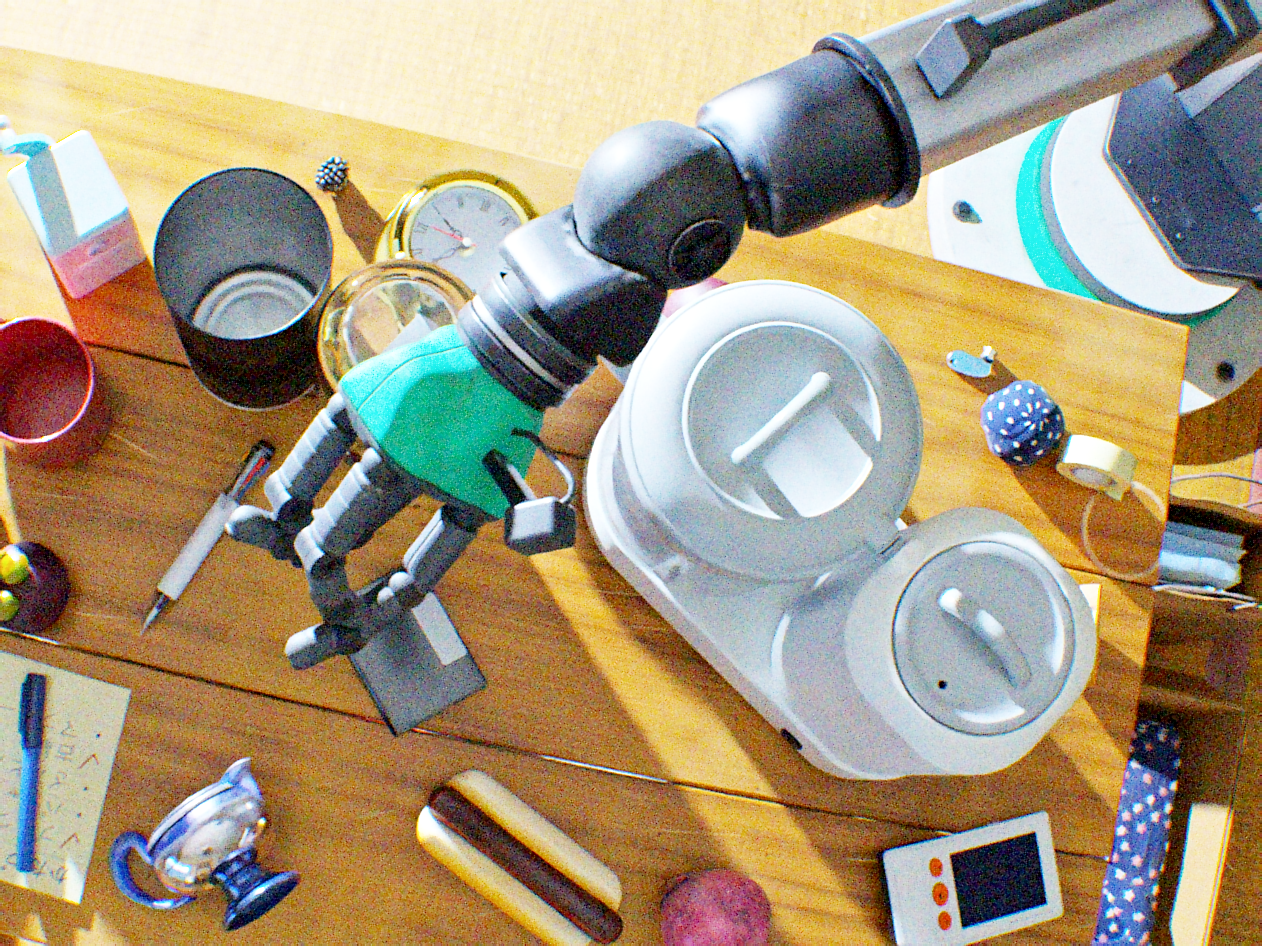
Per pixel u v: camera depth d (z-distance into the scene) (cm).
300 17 192.0
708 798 112.9
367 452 72.5
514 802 107.2
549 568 114.1
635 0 198.4
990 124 73.8
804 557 91.6
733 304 93.3
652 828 112.0
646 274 71.8
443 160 118.1
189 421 112.3
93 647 108.6
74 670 108.1
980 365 120.8
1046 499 120.3
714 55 198.5
